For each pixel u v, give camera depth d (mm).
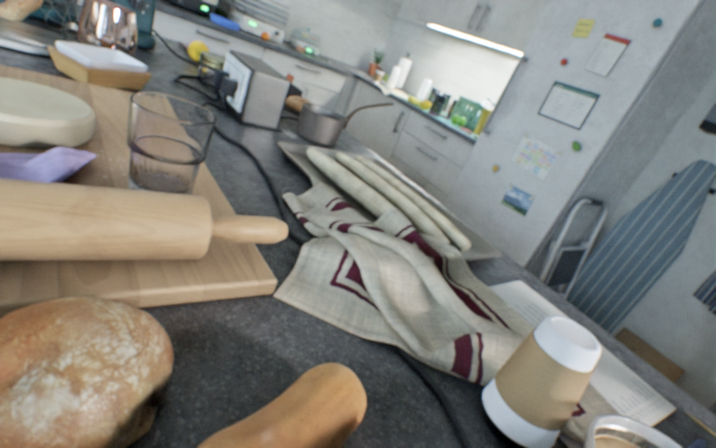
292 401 225
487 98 2638
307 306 377
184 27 2238
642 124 1721
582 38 1709
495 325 427
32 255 264
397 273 430
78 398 180
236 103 821
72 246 272
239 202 510
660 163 2011
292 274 410
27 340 188
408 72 3431
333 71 2887
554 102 1791
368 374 332
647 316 2030
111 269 301
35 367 183
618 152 1746
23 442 170
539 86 1850
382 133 2776
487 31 2424
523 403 303
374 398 312
